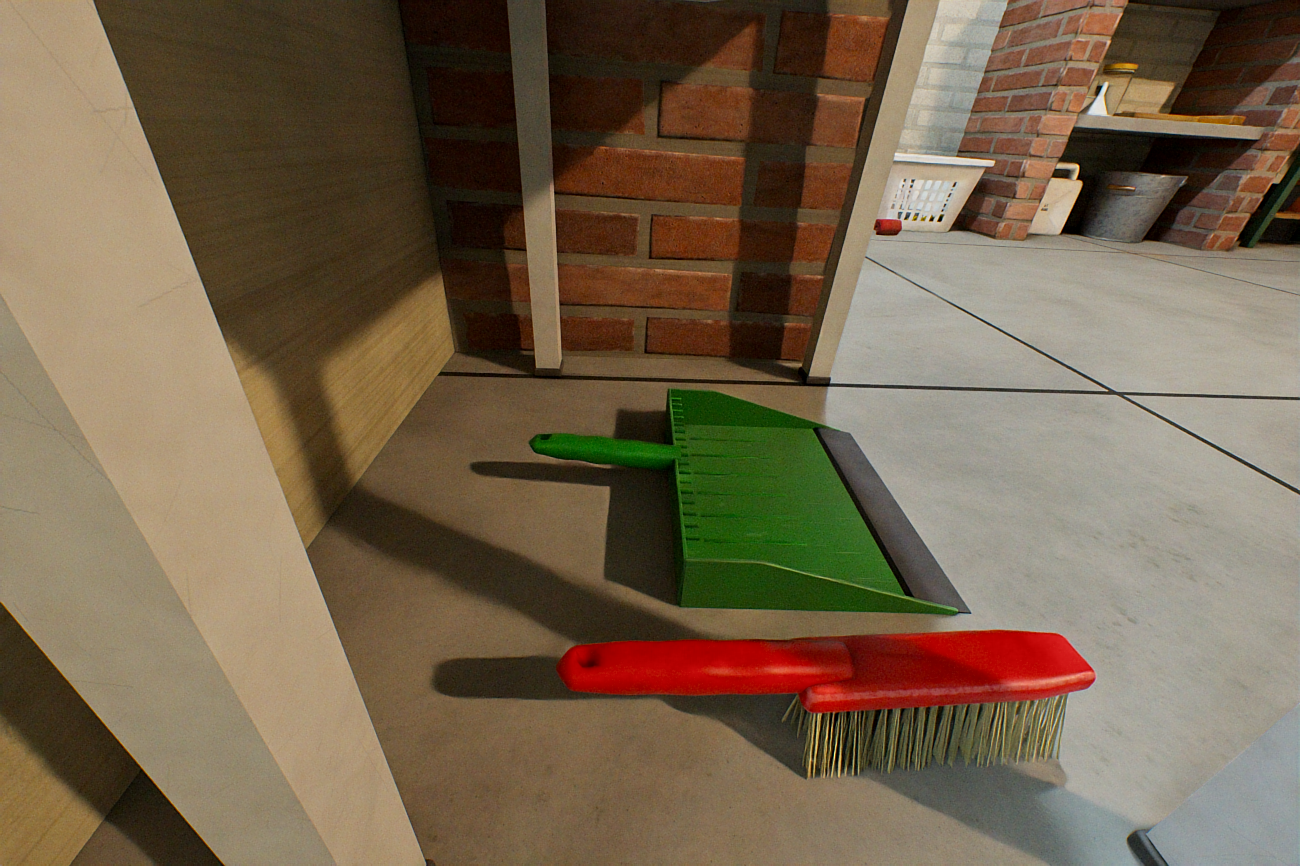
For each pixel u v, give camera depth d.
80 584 0.084
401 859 0.183
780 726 0.278
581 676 0.223
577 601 0.342
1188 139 1.956
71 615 0.087
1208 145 1.889
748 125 0.560
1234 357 0.859
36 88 0.064
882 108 0.492
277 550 0.112
